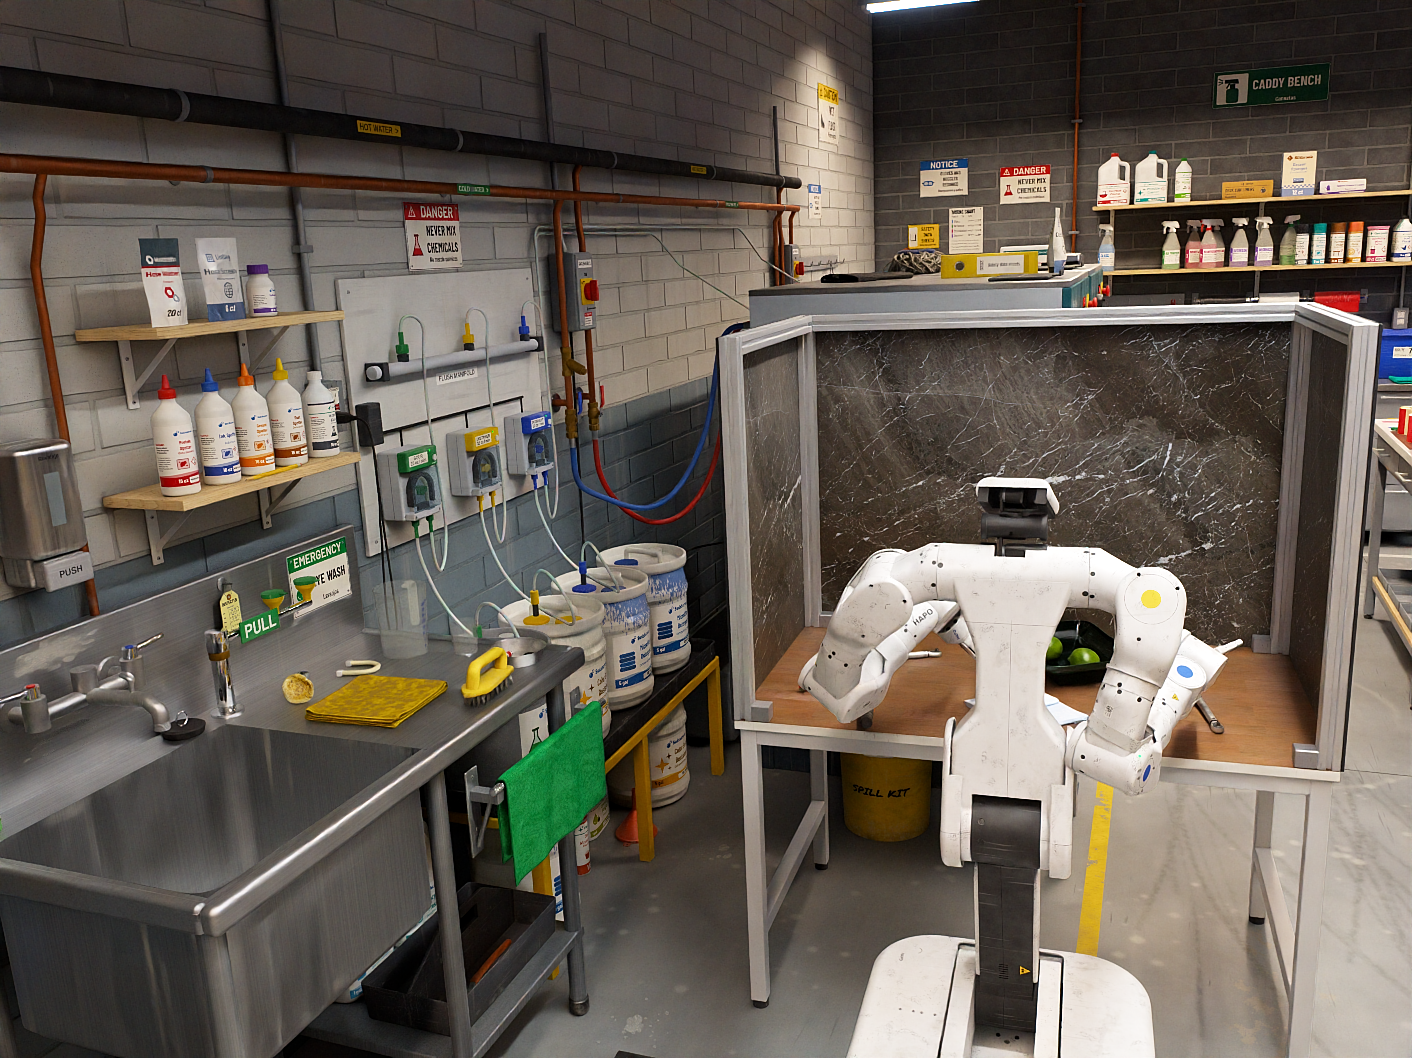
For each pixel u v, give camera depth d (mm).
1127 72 6919
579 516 3896
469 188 3041
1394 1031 2593
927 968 2266
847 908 3169
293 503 2606
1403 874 3213
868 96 7344
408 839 2077
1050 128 7135
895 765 3441
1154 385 2831
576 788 2421
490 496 3347
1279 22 6591
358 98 2751
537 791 2271
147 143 2190
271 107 2352
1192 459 2844
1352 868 3254
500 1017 2420
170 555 2281
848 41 6841
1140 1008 2121
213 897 1642
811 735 2551
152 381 2225
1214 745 2364
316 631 2642
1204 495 2854
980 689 2008
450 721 2233
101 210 2101
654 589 3656
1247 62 6691
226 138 2372
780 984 2855
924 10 7234
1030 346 2899
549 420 3461
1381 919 3010
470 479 3132
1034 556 1973
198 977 1680
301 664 2592
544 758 2296
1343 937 2942
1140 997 2152
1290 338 2715
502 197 3363
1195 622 2930
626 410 4208
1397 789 3693
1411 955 2858
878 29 7354
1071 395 2896
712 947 3019
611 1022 2742
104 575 2140
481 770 2871
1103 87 6983
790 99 5854
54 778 2022
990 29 7125
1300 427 2717
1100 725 1924
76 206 2053
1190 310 2732
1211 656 2157
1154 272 6894
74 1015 1800
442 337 3091
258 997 1737
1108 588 1924
